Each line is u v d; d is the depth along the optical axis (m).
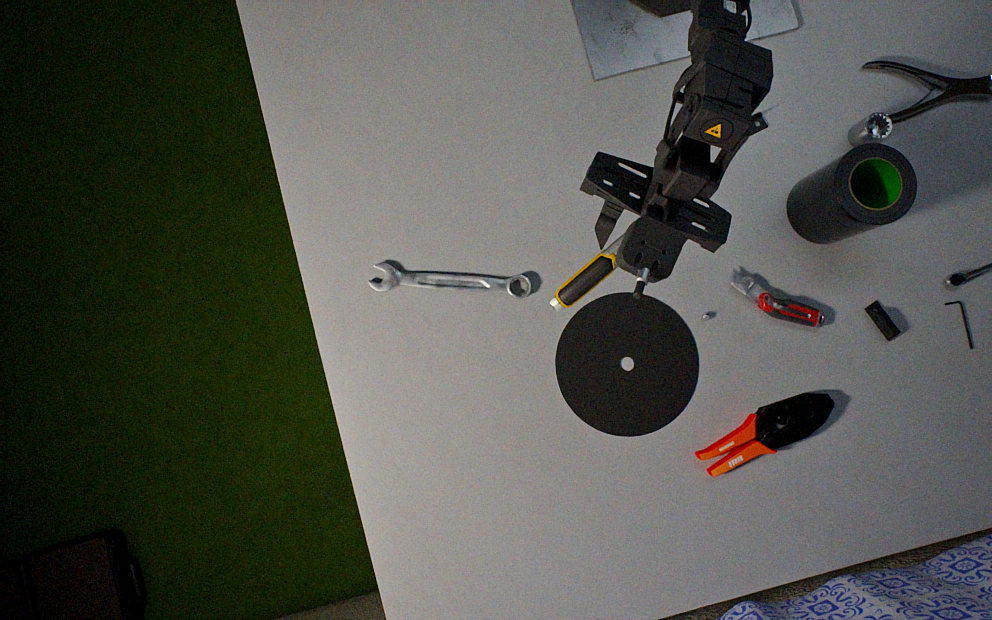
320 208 0.993
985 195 0.987
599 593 0.945
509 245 0.986
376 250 0.987
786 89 1.002
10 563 1.688
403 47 1.012
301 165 0.998
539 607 0.944
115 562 1.719
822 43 1.008
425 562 0.950
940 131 0.995
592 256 0.984
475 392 0.969
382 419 0.967
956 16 1.009
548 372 0.971
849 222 0.861
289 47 1.013
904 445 0.958
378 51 1.012
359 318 0.979
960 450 0.957
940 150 0.993
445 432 0.965
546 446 0.962
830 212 0.876
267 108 1.006
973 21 1.008
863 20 1.010
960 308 0.974
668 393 0.965
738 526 0.951
